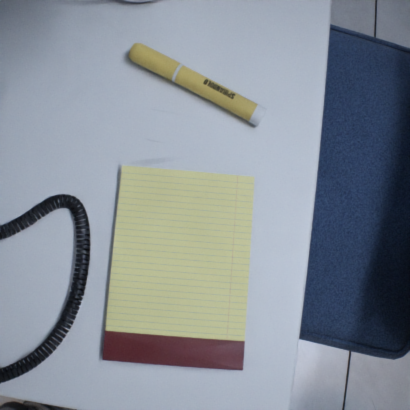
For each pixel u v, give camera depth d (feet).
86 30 1.459
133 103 1.425
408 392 3.690
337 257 2.285
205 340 1.293
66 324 1.273
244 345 1.296
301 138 1.434
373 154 2.390
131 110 1.421
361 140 2.404
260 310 1.341
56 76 1.428
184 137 1.415
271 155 1.420
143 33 1.467
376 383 3.691
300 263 1.370
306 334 2.270
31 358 1.252
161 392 1.289
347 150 2.397
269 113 1.443
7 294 1.311
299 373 3.676
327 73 2.472
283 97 1.454
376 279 2.300
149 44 1.461
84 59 1.442
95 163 1.388
